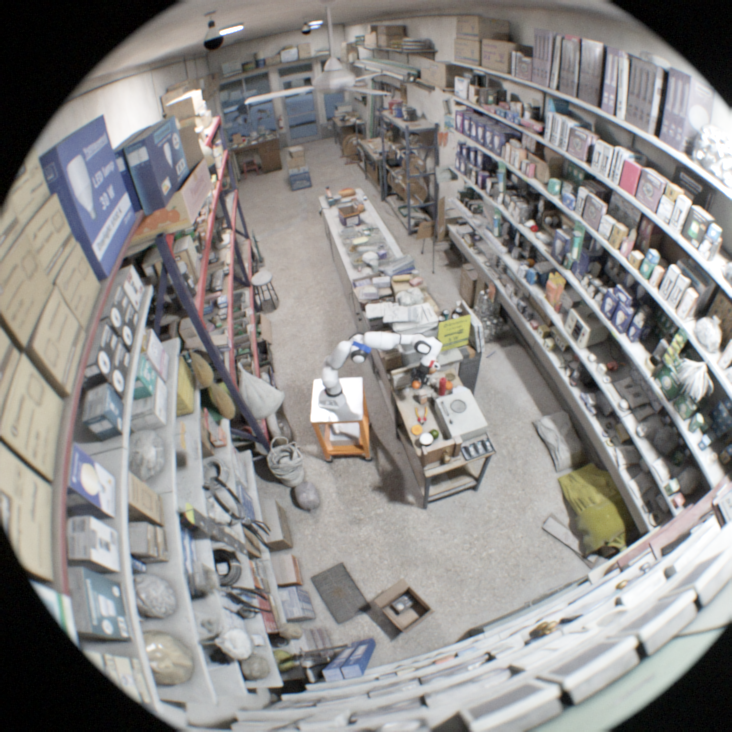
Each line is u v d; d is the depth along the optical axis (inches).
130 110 93.38
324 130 353.99
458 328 118.61
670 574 31.98
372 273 150.53
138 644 22.66
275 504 113.64
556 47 62.18
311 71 298.68
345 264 154.80
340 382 112.00
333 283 197.24
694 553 31.58
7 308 17.67
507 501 123.09
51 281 25.81
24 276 20.15
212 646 41.31
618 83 51.79
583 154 74.88
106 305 42.63
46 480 20.36
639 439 84.52
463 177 140.03
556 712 13.59
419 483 121.13
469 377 138.84
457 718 17.63
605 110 60.21
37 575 13.86
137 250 62.67
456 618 98.82
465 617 98.80
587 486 113.80
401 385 114.86
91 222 33.46
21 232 19.95
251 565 74.83
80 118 57.89
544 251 106.25
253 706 51.66
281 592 92.64
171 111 101.98
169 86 139.69
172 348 65.46
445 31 124.46
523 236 132.08
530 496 123.47
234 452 93.55
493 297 147.79
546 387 151.79
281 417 138.81
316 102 325.56
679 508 70.77
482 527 117.96
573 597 59.47
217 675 38.00
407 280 136.56
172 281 69.29
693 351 69.52
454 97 120.49
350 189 193.03
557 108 78.62
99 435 36.50
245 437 117.10
